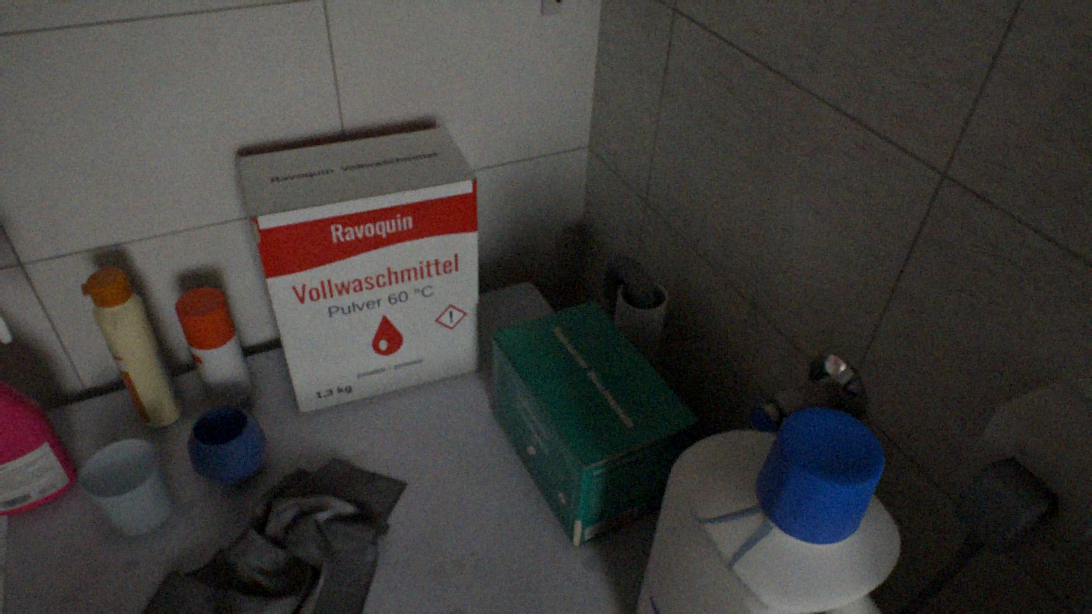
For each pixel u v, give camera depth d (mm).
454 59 743
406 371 772
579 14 773
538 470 683
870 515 411
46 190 651
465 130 797
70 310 727
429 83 747
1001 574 503
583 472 587
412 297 715
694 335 777
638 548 654
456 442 734
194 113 667
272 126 704
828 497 362
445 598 613
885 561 395
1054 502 397
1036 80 400
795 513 377
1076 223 400
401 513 672
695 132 686
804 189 578
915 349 520
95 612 593
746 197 644
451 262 707
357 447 725
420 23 706
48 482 653
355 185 642
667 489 474
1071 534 393
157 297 758
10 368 736
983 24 418
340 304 689
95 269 713
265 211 608
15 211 651
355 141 699
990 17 414
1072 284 411
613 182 850
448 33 724
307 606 576
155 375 695
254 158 669
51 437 644
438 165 672
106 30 599
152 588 610
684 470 449
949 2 433
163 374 704
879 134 501
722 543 401
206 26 629
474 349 789
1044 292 426
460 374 804
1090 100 379
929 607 572
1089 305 405
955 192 461
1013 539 402
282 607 576
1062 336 423
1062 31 382
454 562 638
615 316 777
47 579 613
